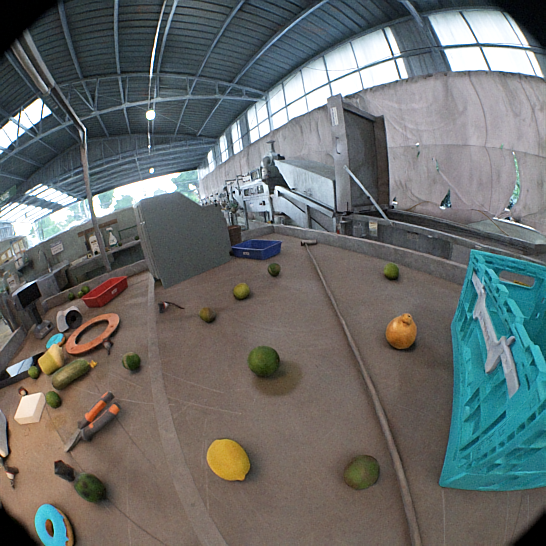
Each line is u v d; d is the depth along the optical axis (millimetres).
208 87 3622
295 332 479
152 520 98
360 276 715
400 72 1543
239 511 137
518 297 236
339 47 1940
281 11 1183
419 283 601
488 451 67
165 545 66
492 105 736
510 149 865
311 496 153
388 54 1447
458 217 1887
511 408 68
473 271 288
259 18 1357
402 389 278
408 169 2227
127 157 6197
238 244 1169
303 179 2246
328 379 337
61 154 3822
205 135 7187
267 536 103
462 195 1707
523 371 72
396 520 89
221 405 307
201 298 709
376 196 2263
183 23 1182
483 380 146
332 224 2182
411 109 1722
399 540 59
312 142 3489
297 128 3563
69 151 4058
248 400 315
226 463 174
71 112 410
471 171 1460
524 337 89
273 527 115
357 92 2248
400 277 663
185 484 167
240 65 2814
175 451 217
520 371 77
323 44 1990
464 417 155
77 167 4576
